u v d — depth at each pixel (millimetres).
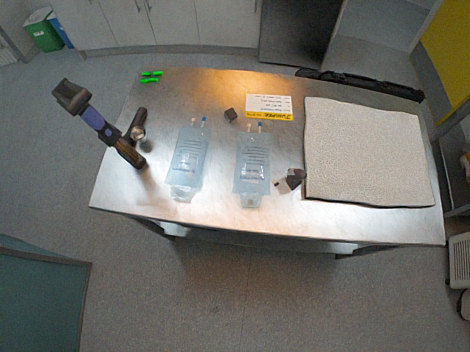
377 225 612
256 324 1264
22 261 811
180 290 1337
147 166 682
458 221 1447
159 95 779
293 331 1243
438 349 1116
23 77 2079
